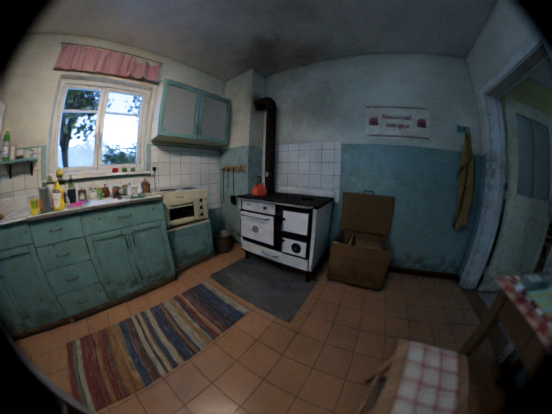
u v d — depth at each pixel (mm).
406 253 1393
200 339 717
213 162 2171
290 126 1924
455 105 887
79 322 374
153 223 1062
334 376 522
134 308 778
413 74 1054
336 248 1374
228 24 925
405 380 212
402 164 1332
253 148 2025
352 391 413
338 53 1354
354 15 756
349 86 1460
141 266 954
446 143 1038
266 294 1256
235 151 2071
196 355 598
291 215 1373
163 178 1555
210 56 1381
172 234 1316
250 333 839
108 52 554
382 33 875
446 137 1026
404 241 1400
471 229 961
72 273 440
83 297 473
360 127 1498
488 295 624
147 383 308
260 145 2140
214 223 2317
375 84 1307
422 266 1294
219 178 2308
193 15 712
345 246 1328
